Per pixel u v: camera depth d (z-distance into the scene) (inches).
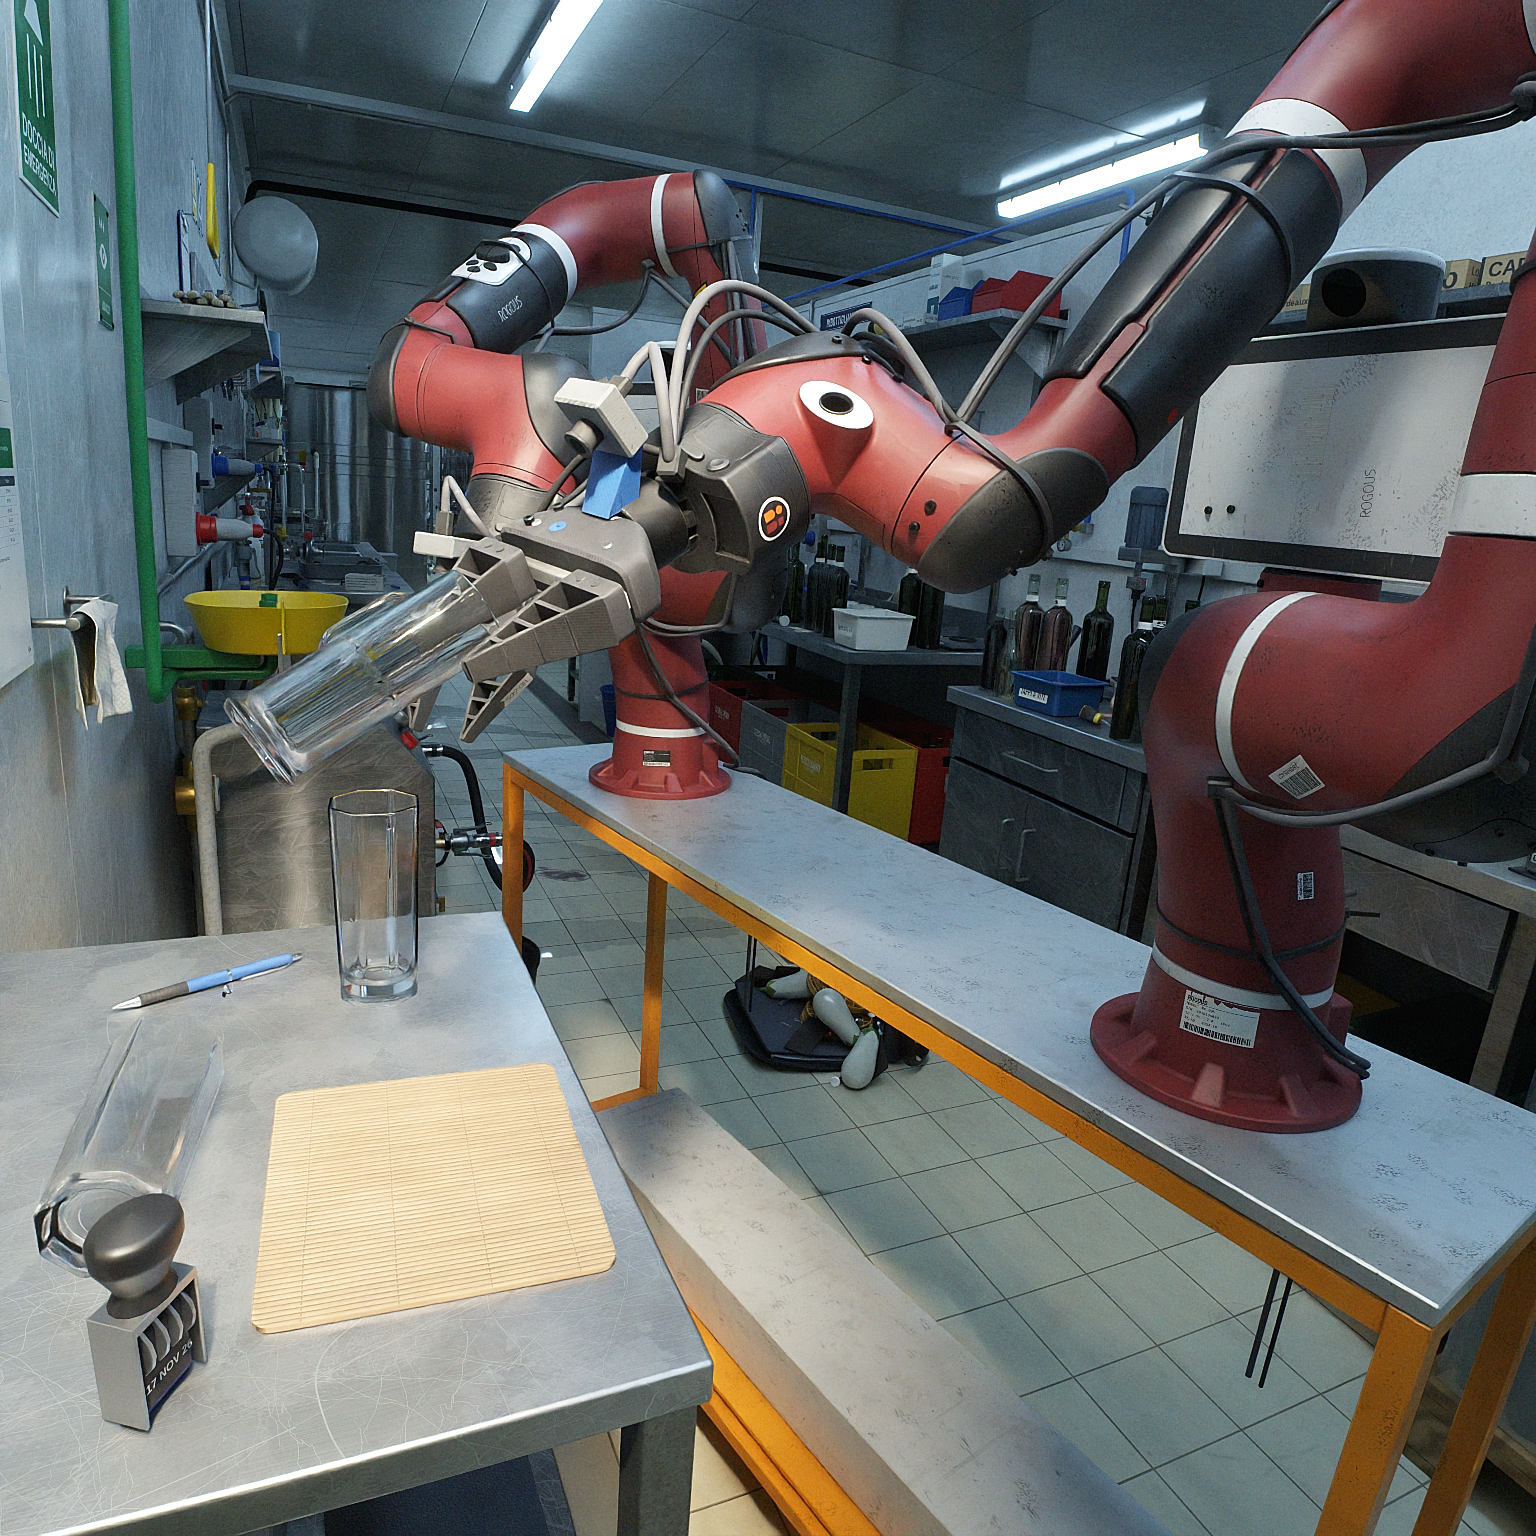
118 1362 15.81
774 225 252.11
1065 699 91.46
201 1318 17.30
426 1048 28.36
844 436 22.10
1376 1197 26.29
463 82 172.23
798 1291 52.19
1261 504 29.29
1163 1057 31.36
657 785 57.35
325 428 396.56
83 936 54.06
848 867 48.07
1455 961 58.82
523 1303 19.70
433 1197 22.25
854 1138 86.65
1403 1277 23.37
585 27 148.18
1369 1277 23.70
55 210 51.60
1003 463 21.57
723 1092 91.99
